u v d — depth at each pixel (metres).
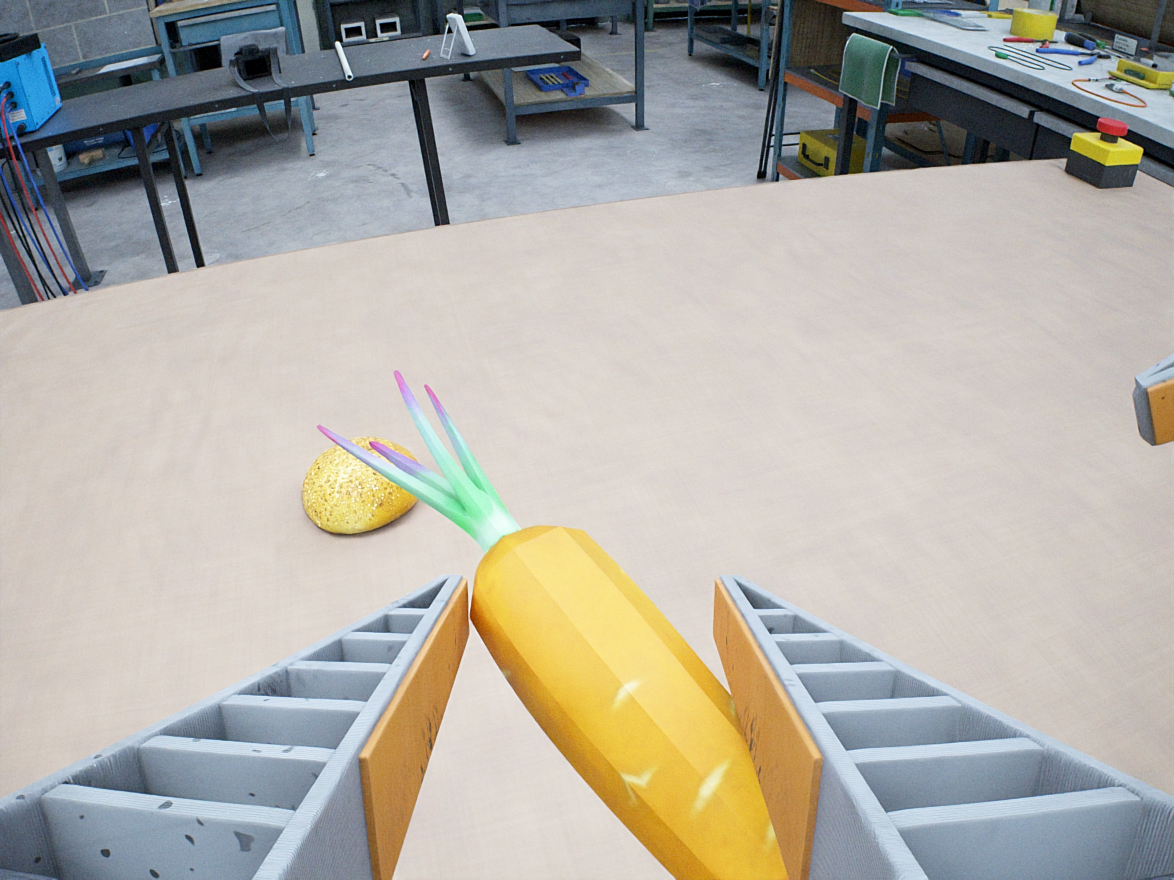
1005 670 0.370
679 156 3.671
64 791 0.068
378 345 0.641
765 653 0.113
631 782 0.127
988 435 0.521
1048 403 0.548
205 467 0.522
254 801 0.081
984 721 0.088
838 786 0.076
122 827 0.068
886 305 0.669
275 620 0.414
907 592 0.415
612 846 0.313
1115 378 0.572
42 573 0.443
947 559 0.432
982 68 1.693
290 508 0.486
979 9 2.317
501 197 3.305
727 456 0.513
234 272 0.773
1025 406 0.546
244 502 0.492
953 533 0.448
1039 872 0.068
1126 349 0.606
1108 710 0.346
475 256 0.771
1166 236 0.798
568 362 0.609
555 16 3.629
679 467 0.506
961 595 0.411
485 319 0.668
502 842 0.315
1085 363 0.590
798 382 0.578
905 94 2.645
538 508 0.480
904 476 0.491
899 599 0.411
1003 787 0.080
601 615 0.138
